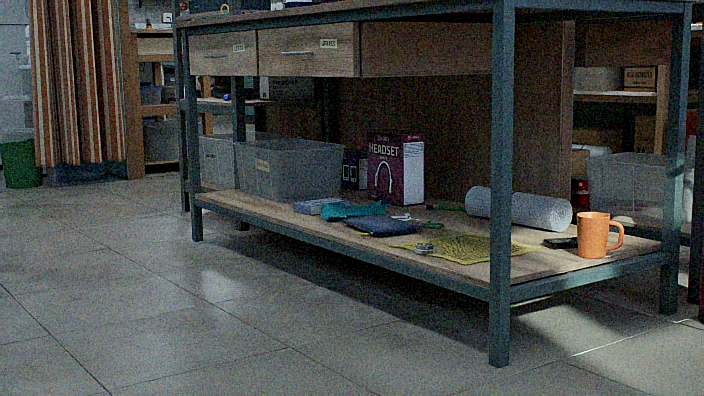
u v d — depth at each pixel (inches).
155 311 80.68
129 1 317.89
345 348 69.29
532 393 59.35
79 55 163.31
